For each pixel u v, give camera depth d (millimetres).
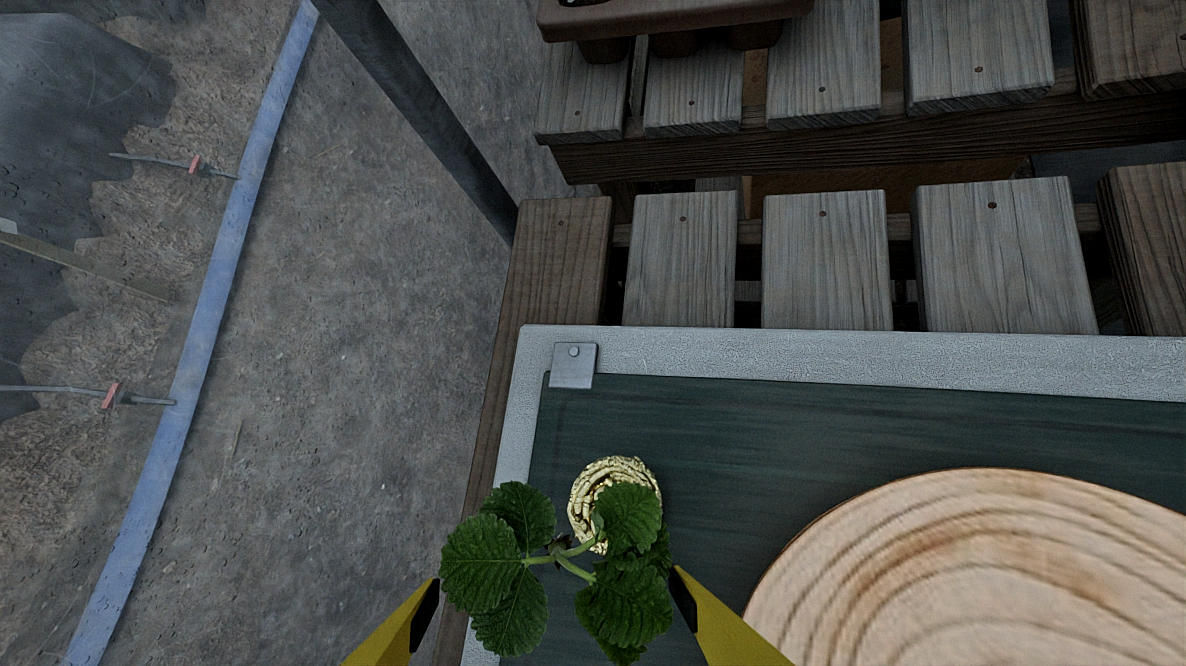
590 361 352
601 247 416
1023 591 241
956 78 397
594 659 294
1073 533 244
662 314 385
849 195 384
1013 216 355
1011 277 342
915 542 254
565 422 342
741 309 980
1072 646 232
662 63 465
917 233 370
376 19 332
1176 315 318
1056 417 286
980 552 248
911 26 421
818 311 361
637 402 336
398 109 393
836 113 413
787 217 389
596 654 294
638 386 340
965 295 344
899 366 314
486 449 380
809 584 257
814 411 311
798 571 259
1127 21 383
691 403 328
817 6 447
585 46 461
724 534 300
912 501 259
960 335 313
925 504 258
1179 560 235
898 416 301
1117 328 1023
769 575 261
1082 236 366
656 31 417
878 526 259
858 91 412
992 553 247
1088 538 242
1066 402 288
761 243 410
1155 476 271
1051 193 355
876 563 254
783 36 445
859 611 249
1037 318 331
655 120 446
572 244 423
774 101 426
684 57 461
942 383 306
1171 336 315
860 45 425
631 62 487
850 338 325
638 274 400
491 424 385
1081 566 240
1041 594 239
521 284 421
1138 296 326
